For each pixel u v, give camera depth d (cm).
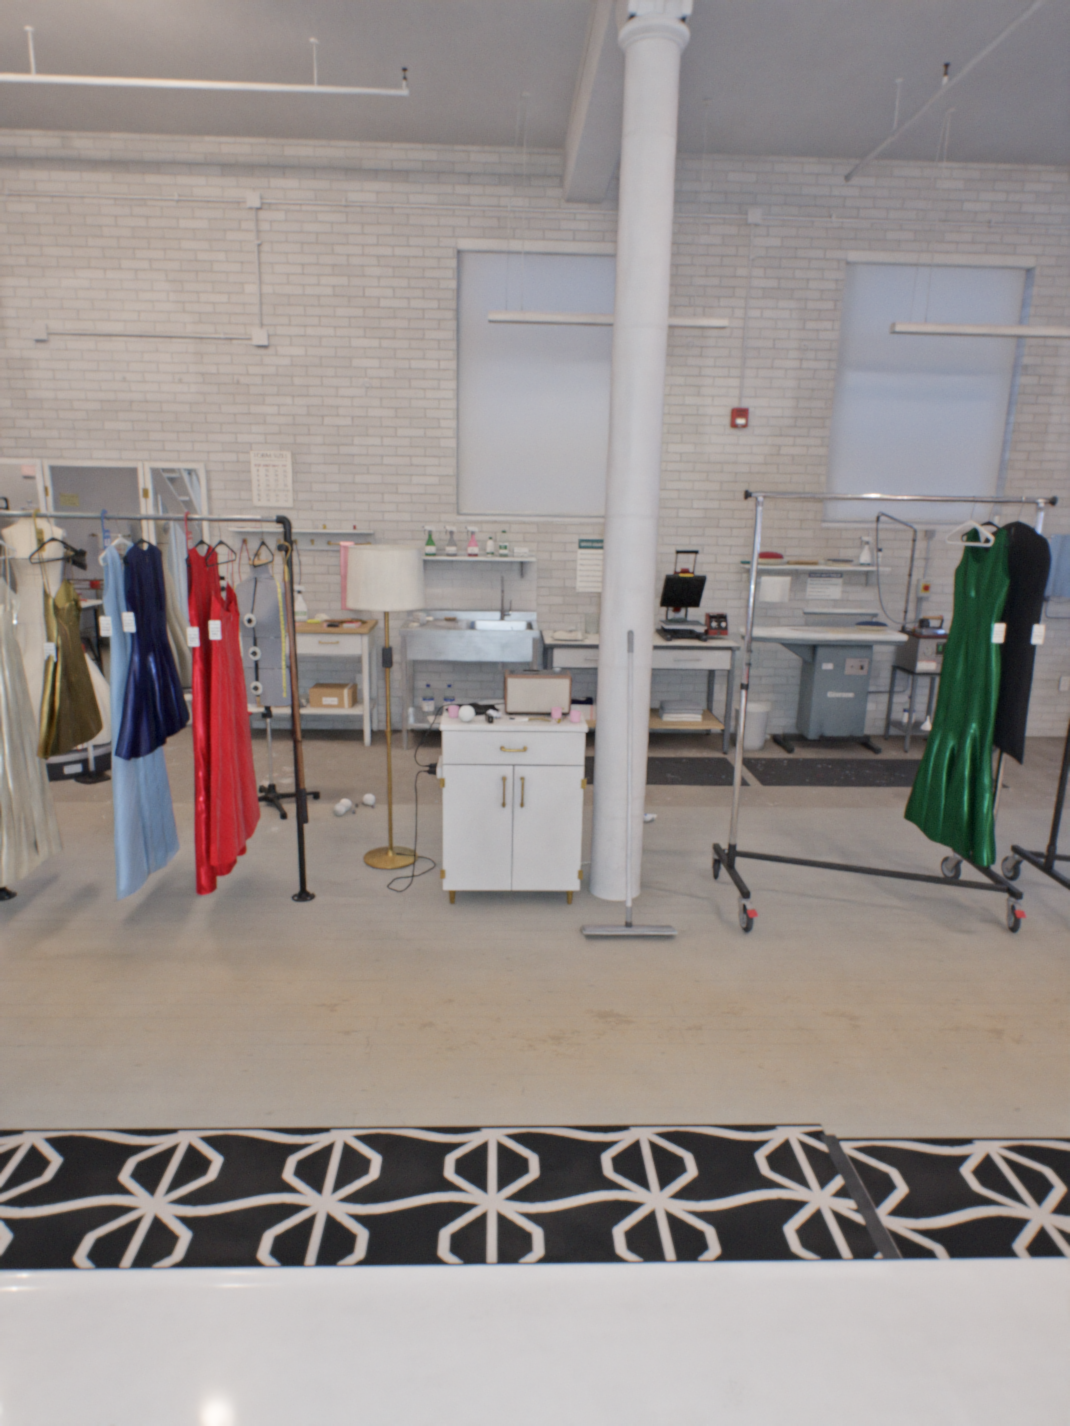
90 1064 291.0
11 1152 251.1
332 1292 209.3
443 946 372.0
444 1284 212.0
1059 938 389.7
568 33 468.2
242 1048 300.9
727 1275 216.0
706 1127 266.7
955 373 670.9
